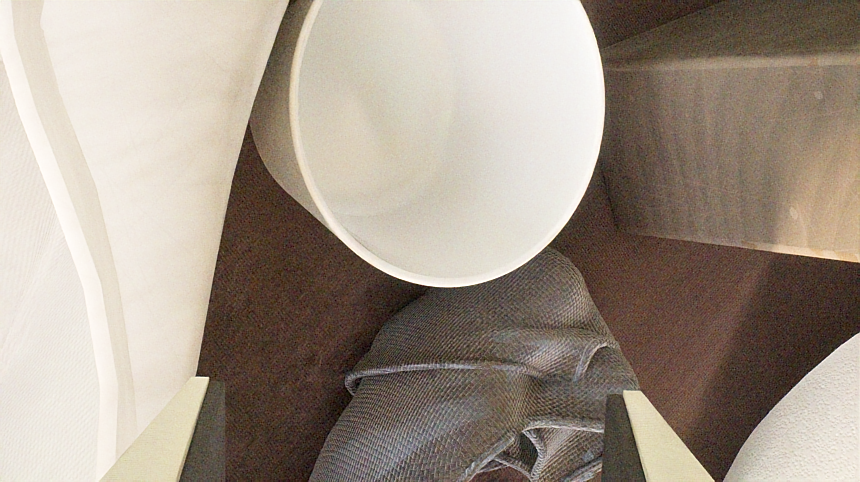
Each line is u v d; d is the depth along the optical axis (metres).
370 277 0.343
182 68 0.235
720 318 0.400
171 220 0.225
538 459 0.323
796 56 0.306
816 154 0.309
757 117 0.321
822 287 0.420
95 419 0.242
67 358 0.263
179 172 0.229
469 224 0.326
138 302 0.218
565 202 0.317
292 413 0.331
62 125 0.219
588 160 0.319
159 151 0.228
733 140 0.330
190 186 0.229
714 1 0.404
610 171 0.374
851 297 0.426
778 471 0.355
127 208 0.221
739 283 0.404
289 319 0.332
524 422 0.298
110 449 0.209
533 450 0.356
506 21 0.334
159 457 0.153
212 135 0.236
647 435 0.161
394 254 0.307
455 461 0.289
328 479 0.315
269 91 0.302
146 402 0.214
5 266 0.287
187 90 0.235
